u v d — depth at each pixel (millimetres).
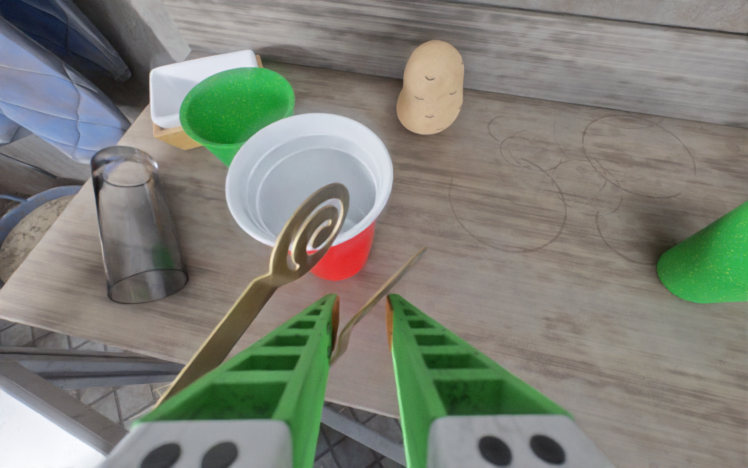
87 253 274
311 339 71
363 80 381
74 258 272
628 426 213
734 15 271
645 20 288
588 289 258
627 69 311
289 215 235
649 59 299
